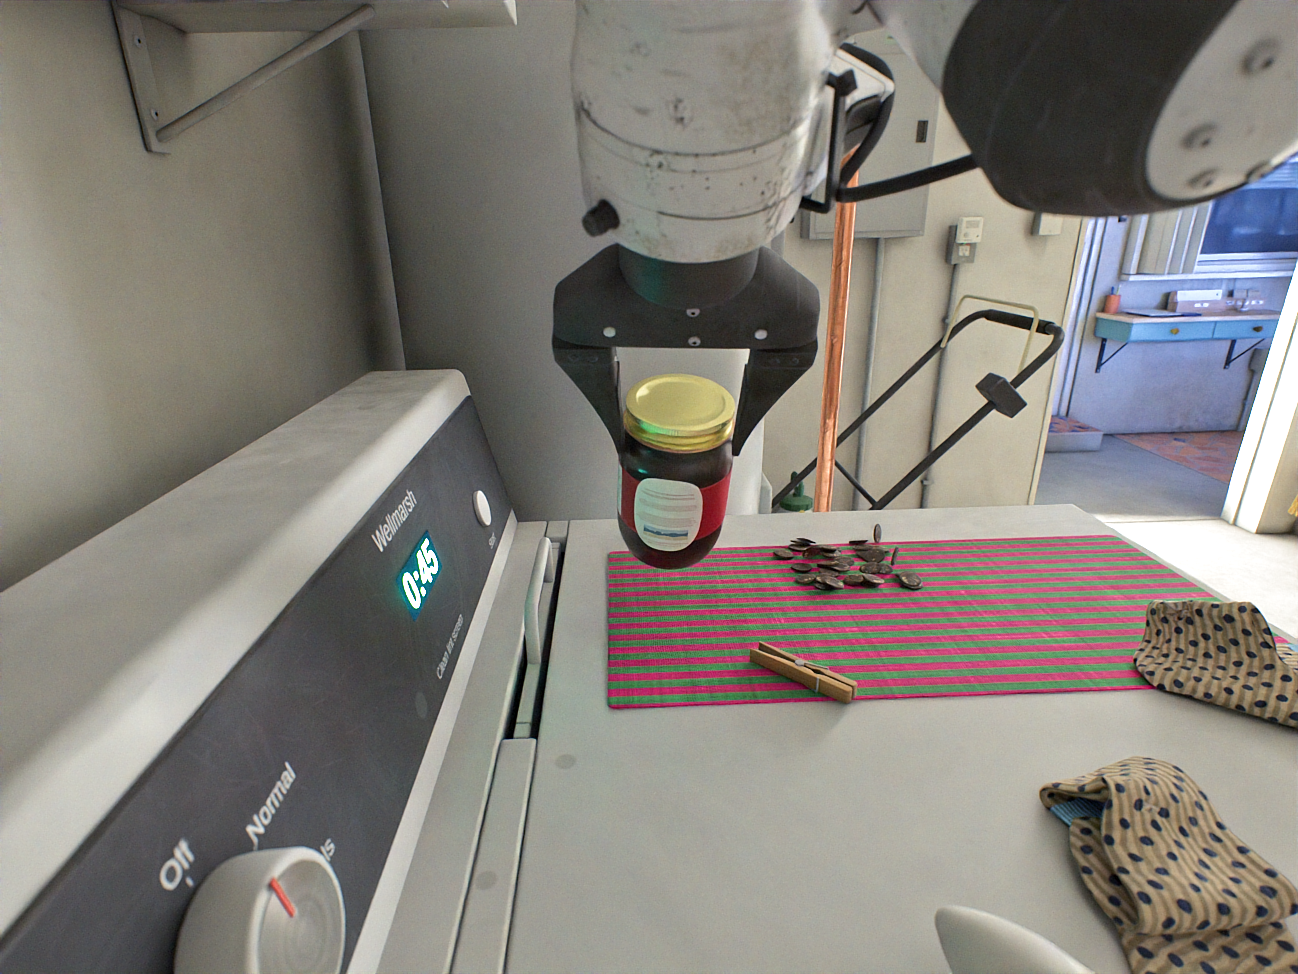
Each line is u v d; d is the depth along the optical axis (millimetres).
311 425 474
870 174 2154
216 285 580
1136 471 3471
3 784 167
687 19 186
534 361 748
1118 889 302
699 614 535
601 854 334
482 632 519
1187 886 287
